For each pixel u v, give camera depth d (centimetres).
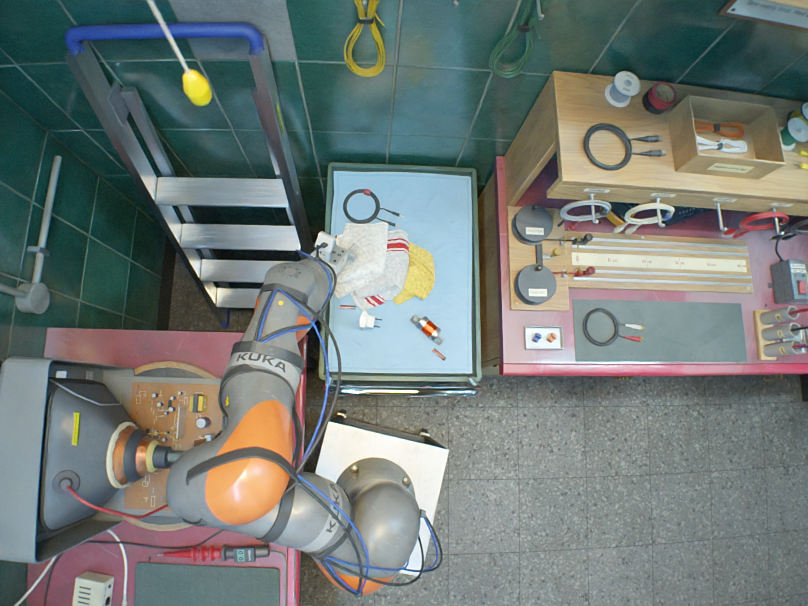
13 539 74.6
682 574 193.4
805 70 87.9
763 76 91.2
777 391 211.9
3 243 101.3
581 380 206.5
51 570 106.6
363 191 131.8
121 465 87.1
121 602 107.1
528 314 122.5
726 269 127.2
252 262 162.6
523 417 201.8
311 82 99.6
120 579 108.2
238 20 81.6
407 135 121.1
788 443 207.5
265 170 140.4
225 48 88.8
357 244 125.2
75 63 81.5
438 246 131.2
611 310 124.0
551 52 89.0
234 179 123.0
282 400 79.3
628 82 90.3
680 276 125.8
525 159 111.4
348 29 84.1
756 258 130.4
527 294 117.2
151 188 118.5
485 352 142.8
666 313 125.0
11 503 75.7
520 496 195.6
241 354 83.7
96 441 86.1
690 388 209.2
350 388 108.2
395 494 99.6
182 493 67.9
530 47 85.2
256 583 109.8
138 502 106.5
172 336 120.2
